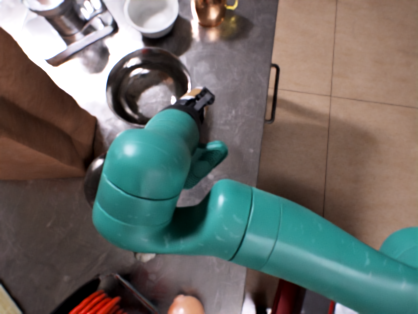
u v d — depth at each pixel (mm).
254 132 731
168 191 230
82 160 675
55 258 668
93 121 732
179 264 661
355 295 241
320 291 251
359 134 1609
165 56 707
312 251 238
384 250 319
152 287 651
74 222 686
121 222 231
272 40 791
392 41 1739
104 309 451
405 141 1596
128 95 742
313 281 244
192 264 661
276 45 1743
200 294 646
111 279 656
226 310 638
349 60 1714
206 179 705
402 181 1546
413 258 285
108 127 739
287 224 240
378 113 1636
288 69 1706
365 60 1713
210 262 661
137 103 750
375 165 1568
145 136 231
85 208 693
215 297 644
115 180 223
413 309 238
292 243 237
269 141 1606
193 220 258
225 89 759
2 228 685
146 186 220
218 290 648
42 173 632
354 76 1690
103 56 786
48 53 760
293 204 260
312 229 243
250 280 1443
